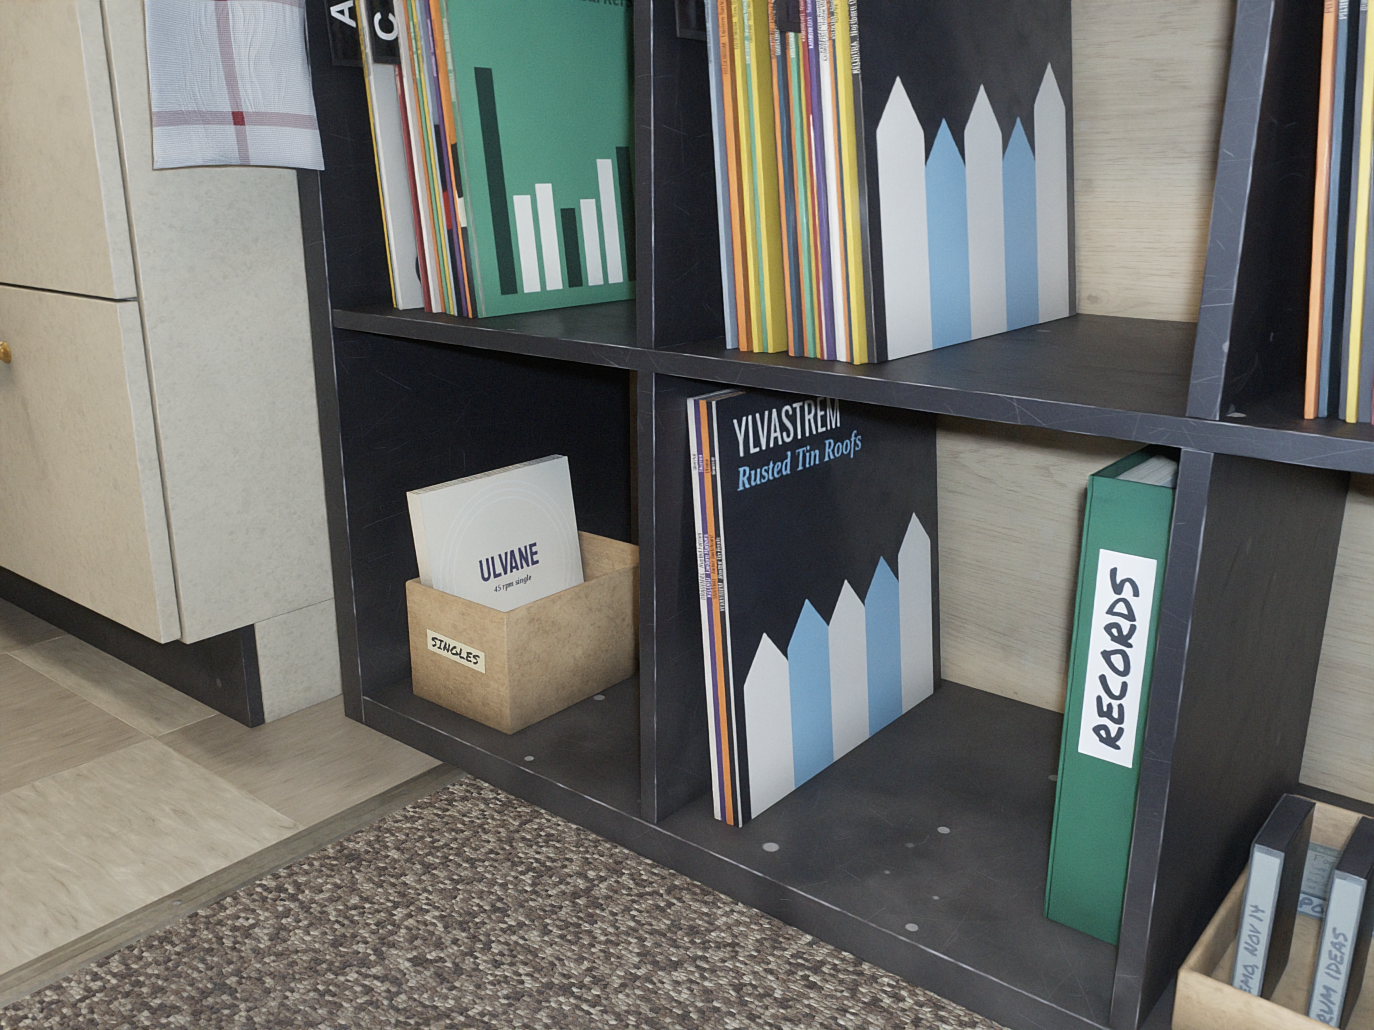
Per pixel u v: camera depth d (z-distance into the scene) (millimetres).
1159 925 658
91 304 950
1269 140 541
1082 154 933
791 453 875
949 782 934
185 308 963
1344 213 556
